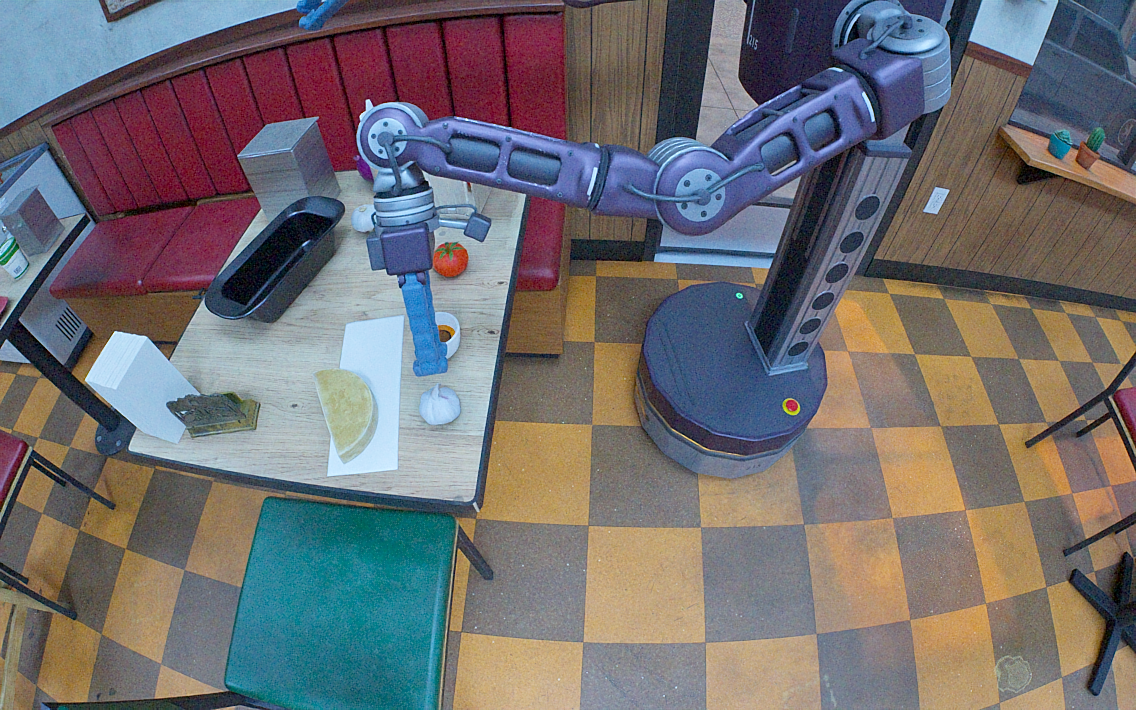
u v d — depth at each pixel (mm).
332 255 809
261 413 627
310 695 631
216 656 1021
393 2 1111
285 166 774
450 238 827
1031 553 1075
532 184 464
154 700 460
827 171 836
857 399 1463
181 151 1344
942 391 1461
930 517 1202
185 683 960
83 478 1320
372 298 749
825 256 904
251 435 605
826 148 455
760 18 621
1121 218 1269
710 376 1229
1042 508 1155
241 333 718
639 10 1119
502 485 1346
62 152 1385
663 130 1415
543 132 1323
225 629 1070
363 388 614
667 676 1029
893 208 1523
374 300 746
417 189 463
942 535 1164
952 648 964
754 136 450
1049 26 866
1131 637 775
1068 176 1044
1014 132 1144
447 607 749
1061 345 1556
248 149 763
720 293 1398
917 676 940
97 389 503
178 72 1103
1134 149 1051
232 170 1417
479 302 735
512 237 821
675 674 1030
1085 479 1183
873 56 412
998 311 1681
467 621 1124
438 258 738
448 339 660
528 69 1182
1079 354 1521
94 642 977
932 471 1289
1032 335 1596
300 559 772
